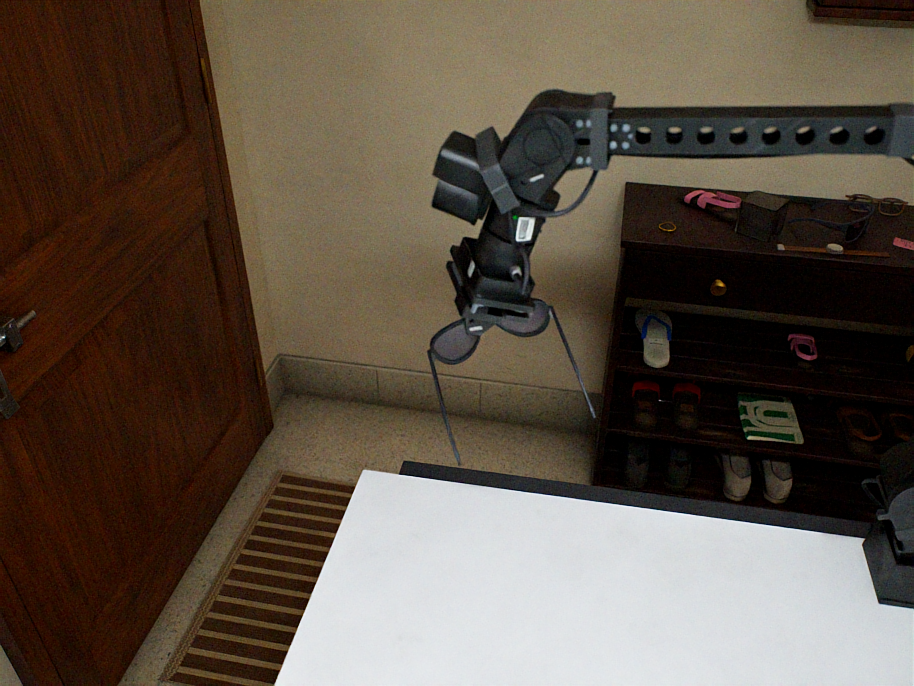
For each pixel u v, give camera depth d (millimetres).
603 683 838
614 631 890
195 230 1920
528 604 918
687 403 2164
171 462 1921
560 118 706
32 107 1327
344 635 884
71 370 1511
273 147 2169
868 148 673
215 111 1926
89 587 1648
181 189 1815
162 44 1678
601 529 1011
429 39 1922
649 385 2171
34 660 1496
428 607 914
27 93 1312
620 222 2094
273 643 1886
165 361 1839
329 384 2605
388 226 2239
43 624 1510
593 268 2187
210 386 2074
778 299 1766
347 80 2021
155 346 1789
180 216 1824
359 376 2560
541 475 2355
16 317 1344
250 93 2093
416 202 2179
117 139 1564
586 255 2168
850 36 1740
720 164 1956
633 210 1874
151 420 1809
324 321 2476
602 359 2352
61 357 1472
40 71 1336
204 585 2028
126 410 1705
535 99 749
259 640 1892
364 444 2462
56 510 1513
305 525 2185
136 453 1764
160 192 1731
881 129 690
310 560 2087
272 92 2079
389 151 2109
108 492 1675
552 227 2141
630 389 2214
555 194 795
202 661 1847
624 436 2288
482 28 1884
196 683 1802
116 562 1736
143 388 1761
